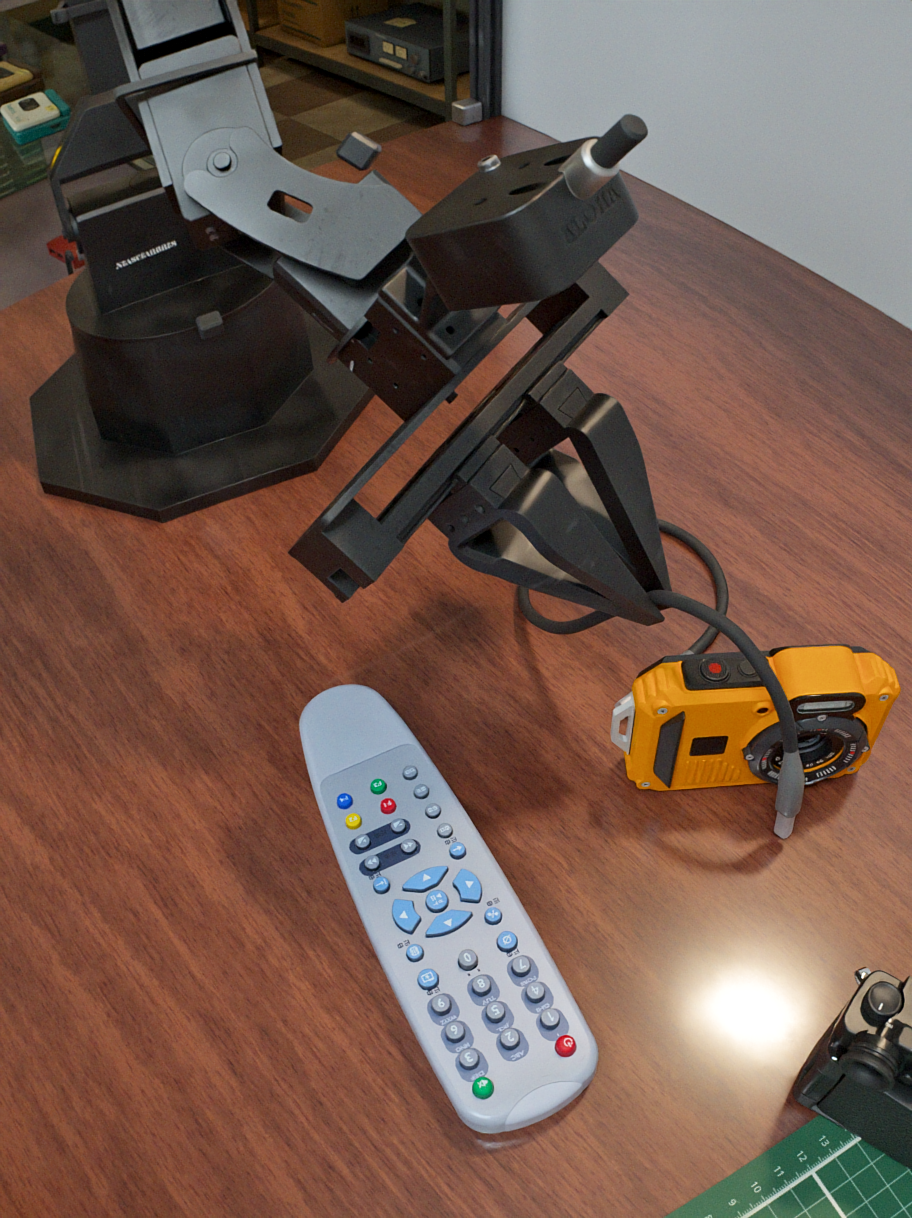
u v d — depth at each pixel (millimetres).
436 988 360
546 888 406
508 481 327
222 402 502
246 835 410
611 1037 376
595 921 400
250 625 466
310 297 304
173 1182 335
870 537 519
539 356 337
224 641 461
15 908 384
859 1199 345
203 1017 368
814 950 398
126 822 409
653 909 404
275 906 394
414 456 531
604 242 247
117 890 393
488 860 387
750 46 569
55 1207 325
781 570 502
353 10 2632
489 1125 338
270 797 419
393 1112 356
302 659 457
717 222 686
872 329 624
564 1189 345
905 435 567
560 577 364
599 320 354
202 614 468
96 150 404
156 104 265
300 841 410
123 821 409
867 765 445
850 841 425
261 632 464
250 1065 360
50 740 427
